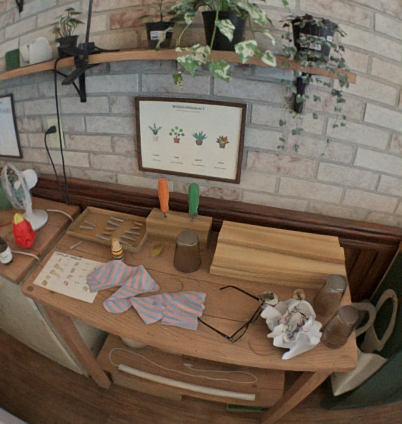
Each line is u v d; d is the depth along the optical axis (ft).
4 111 2.971
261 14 1.346
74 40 2.092
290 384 3.840
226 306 2.221
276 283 2.422
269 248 2.478
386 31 1.651
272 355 1.816
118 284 2.323
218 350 1.865
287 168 2.623
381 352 2.301
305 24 1.430
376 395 2.685
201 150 2.710
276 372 3.497
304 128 2.377
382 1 1.493
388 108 2.043
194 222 2.788
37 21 2.247
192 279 2.466
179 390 3.247
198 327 2.039
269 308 2.039
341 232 2.725
